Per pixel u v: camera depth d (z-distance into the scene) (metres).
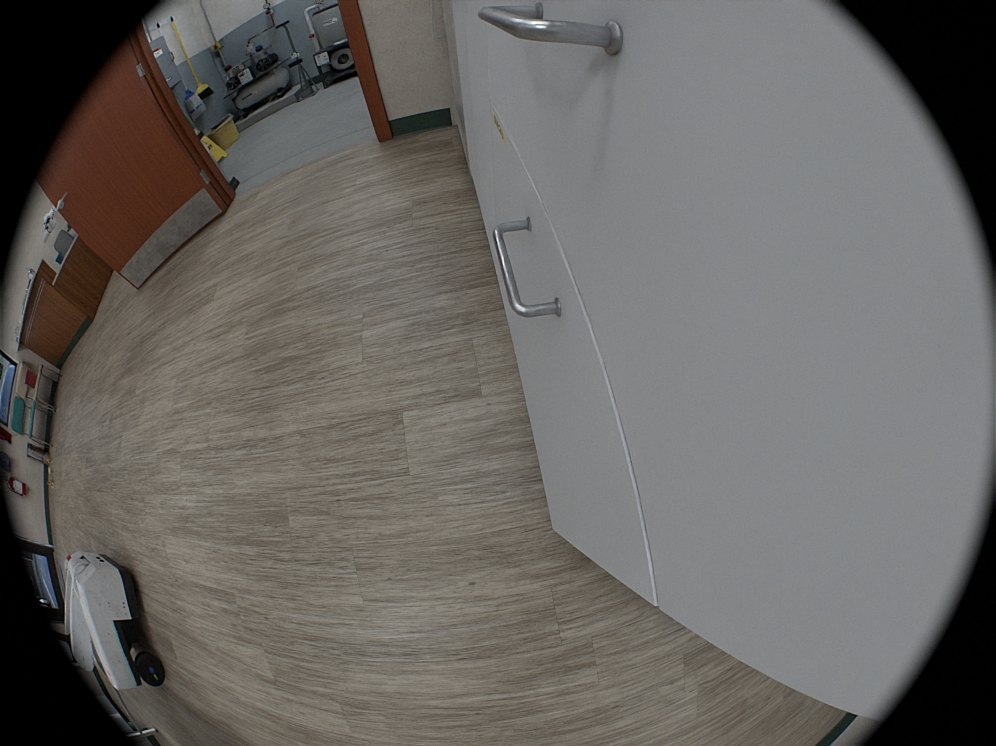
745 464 0.071
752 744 0.285
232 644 0.495
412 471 0.687
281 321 0.837
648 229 0.099
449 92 1.009
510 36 0.153
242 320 0.852
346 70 1.727
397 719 0.464
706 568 0.090
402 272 0.870
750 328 0.063
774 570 0.054
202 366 0.803
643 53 0.056
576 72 0.099
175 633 0.456
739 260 0.061
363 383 0.760
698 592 0.093
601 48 0.073
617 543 0.194
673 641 0.522
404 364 0.773
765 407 0.061
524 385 0.600
